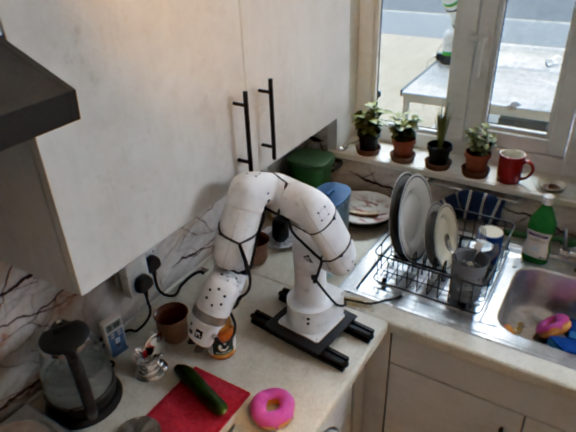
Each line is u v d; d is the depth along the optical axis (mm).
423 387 1560
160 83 933
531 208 1756
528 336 1620
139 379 1323
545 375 1288
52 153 785
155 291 1574
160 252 1550
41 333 1261
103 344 1426
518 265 1674
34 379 1277
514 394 1397
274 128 1214
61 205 821
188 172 1055
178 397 1269
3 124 585
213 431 1184
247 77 1143
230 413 1224
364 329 1410
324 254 1155
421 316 1478
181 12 935
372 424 1759
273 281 1641
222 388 1287
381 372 1624
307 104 1392
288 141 1356
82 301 1344
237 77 1114
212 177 1125
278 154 1330
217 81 1062
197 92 1020
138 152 929
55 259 887
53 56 749
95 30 796
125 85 869
